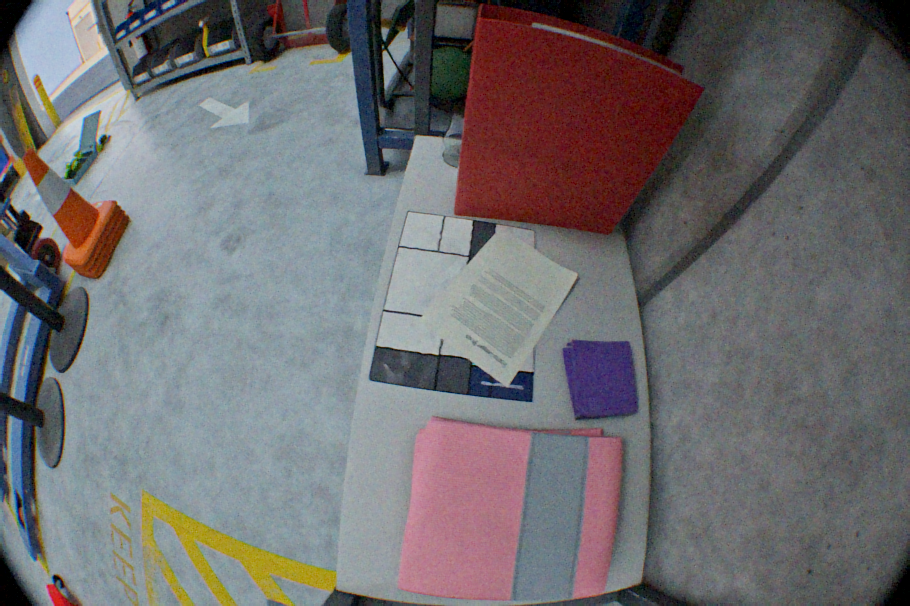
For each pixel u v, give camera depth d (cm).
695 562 23.3
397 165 87.1
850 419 10.6
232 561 40.7
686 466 31.7
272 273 69.2
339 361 62.3
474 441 33.8
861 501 6.2
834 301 14.4
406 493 34.5
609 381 41.5
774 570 12.1
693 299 36.4
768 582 11.9
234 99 104.2
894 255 7.1
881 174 7.1
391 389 39.9
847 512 7.2
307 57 122.0
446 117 77.6
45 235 65.8
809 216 17.2
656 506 35.0
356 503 33.3
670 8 28.9
